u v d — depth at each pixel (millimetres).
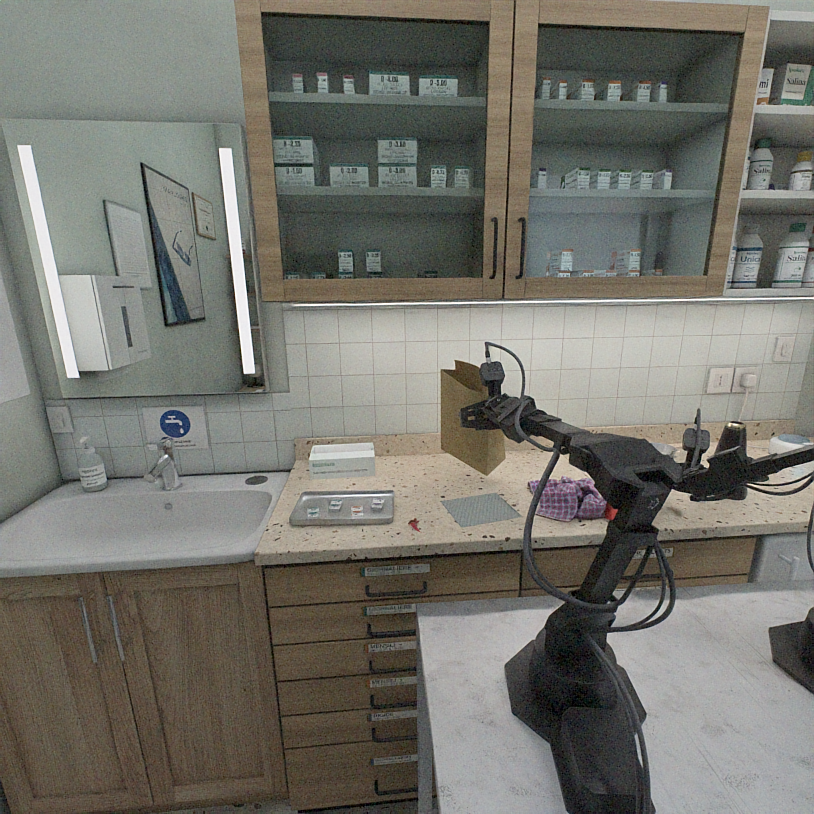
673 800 573
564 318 1392
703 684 740
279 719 1134
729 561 1059
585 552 1016
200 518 1319
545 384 1442
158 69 1136
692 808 564
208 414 1368
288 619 990
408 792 1110
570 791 577
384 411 1417
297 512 1078
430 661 791
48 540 1218
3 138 1144
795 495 1147
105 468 1382
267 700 1113
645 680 749
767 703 705
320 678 1042
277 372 1361
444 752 636
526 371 1425
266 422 1391
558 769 603
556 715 678
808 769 608
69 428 1332
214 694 1103
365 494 1164
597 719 625
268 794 1257
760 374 1503
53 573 961
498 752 635
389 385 1396
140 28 1111
